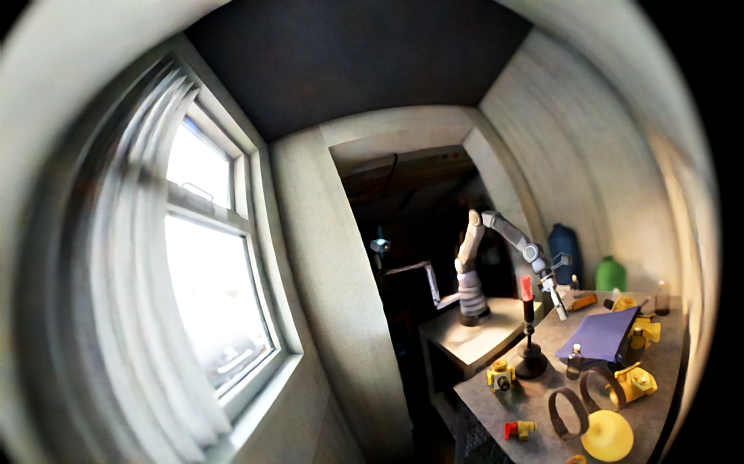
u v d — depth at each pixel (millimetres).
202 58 220
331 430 394
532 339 260
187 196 281
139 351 91
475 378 303
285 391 315
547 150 345
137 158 128
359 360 618
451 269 1675
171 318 167
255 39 246
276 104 585
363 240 4263
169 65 125
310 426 312
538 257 232
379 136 771
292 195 757
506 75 323
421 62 429
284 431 222
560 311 141
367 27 272
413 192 2328
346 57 413
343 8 193
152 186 158
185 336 168
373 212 3032
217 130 437
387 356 605
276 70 406
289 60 378
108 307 67
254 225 598
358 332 637
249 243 548
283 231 737
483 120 684
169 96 162
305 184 756
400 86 598
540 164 431
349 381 606
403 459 451
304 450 223
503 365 231
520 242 299
